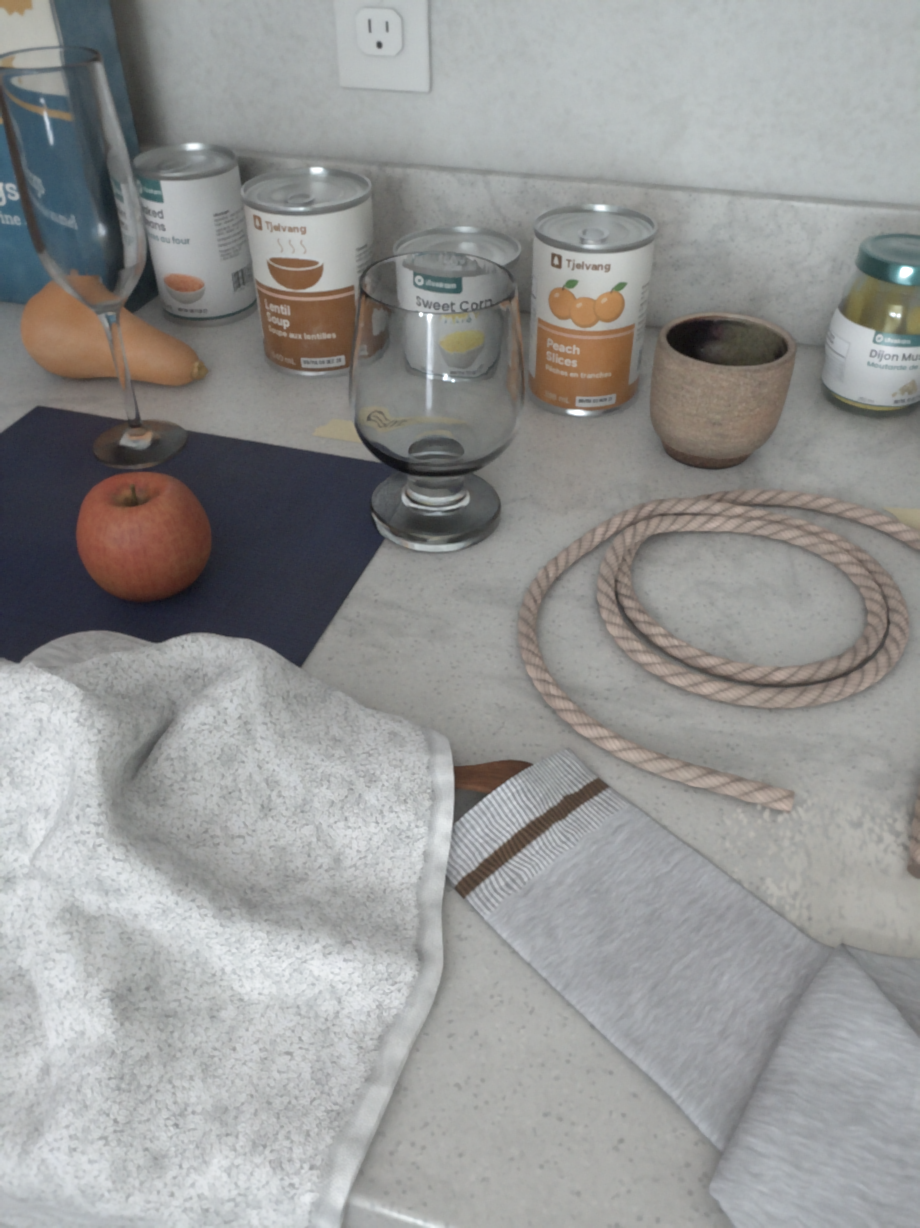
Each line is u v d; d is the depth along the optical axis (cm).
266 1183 29.4
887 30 61.3
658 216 70.3
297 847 36.4
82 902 31.7
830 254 68.6
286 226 62.9
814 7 61.6
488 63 68.9
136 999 31.1
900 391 63.0
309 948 33.2
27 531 55.2
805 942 35.2
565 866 37.7
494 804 38.5
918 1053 30.2
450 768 38.8
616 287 59.6
